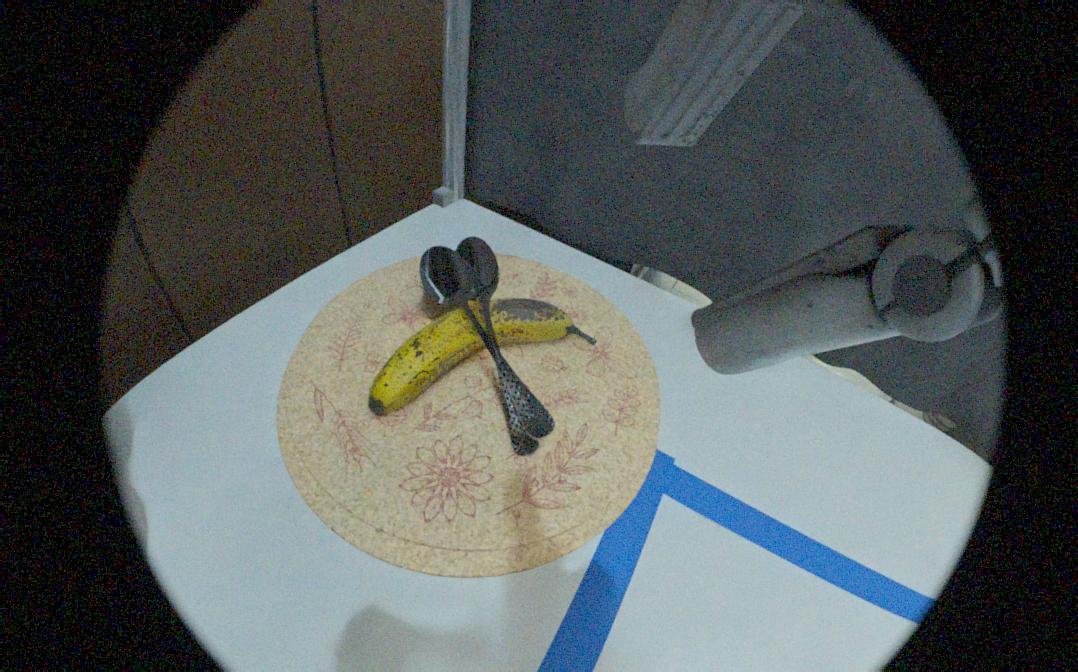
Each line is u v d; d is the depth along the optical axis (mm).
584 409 306
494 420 286
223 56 500
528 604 218
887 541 276
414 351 273
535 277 409
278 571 204
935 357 345
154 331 614
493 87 419
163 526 201
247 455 244
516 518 242
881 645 219
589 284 432
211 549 202
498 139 458
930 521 292
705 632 220
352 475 241
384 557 216
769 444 324
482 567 222
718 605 232
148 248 546
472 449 268
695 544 257
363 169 876
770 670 208
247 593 192
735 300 63
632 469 278
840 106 281
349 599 203
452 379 304
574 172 429
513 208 512
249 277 751
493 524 237
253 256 738
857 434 348
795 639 222
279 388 276
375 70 768
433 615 206
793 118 313
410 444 262
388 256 407
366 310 338
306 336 308
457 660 193
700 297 1836
